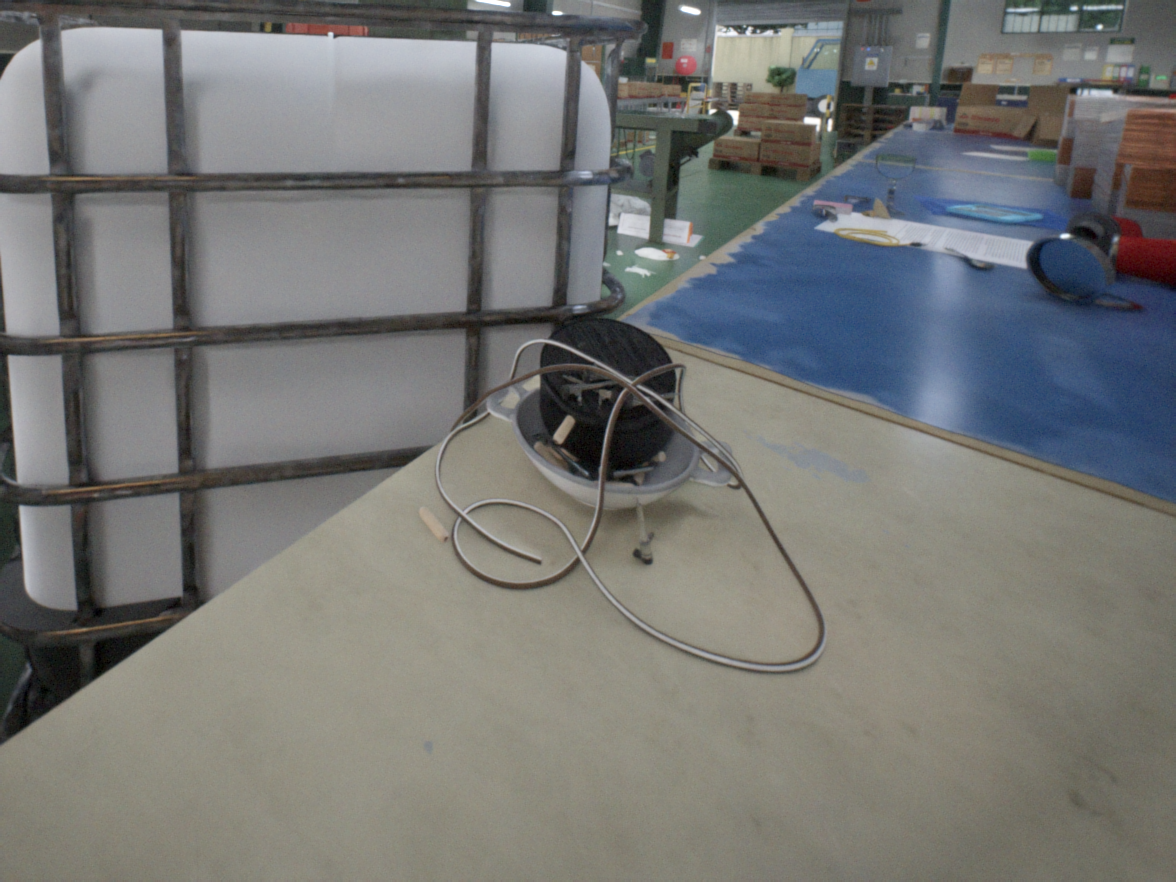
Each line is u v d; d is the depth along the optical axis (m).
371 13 0.790
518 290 0.933
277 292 0.853
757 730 0.324
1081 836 0.282
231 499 0.881
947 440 0.599
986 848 0.277
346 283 0.873
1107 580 0.430
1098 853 0.276
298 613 0.385
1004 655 0.371
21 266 0.793
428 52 0.908
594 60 6.551
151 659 0.353
